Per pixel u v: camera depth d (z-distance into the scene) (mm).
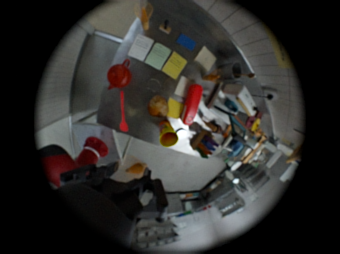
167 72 325
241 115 465
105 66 858
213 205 2530
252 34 141
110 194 56
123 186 68
